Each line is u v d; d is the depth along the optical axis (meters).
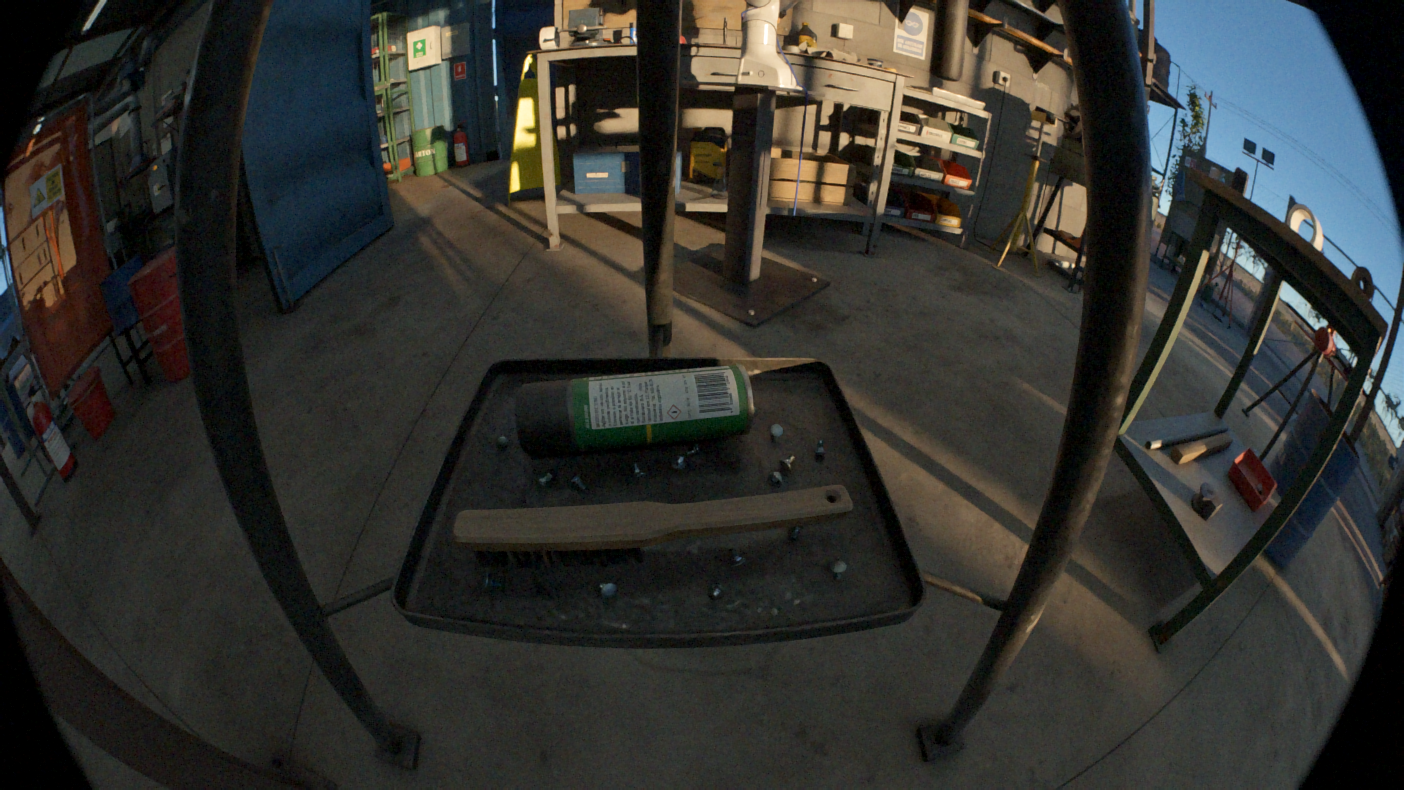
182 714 0.255
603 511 0.298
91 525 0.392
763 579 0.303
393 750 0.387
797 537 0.333
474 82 3.743
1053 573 0.219
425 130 3.639
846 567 0.310
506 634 0.243
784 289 1.606
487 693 0.528
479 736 0.470
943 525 0.806
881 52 1.917
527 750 0.467
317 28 1.163
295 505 0.736
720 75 1.499
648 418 0.367
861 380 1.195
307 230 1.564
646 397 0.368
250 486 0.157
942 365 1.278
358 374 1.136
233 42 0.063
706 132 2.064
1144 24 1.306
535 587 0.288
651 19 0.249
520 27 3.389
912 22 1.781
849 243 2.140
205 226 0.095
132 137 0.884
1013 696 0.503
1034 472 0.914
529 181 2.548
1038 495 0.854
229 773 0.165
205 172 0.084
